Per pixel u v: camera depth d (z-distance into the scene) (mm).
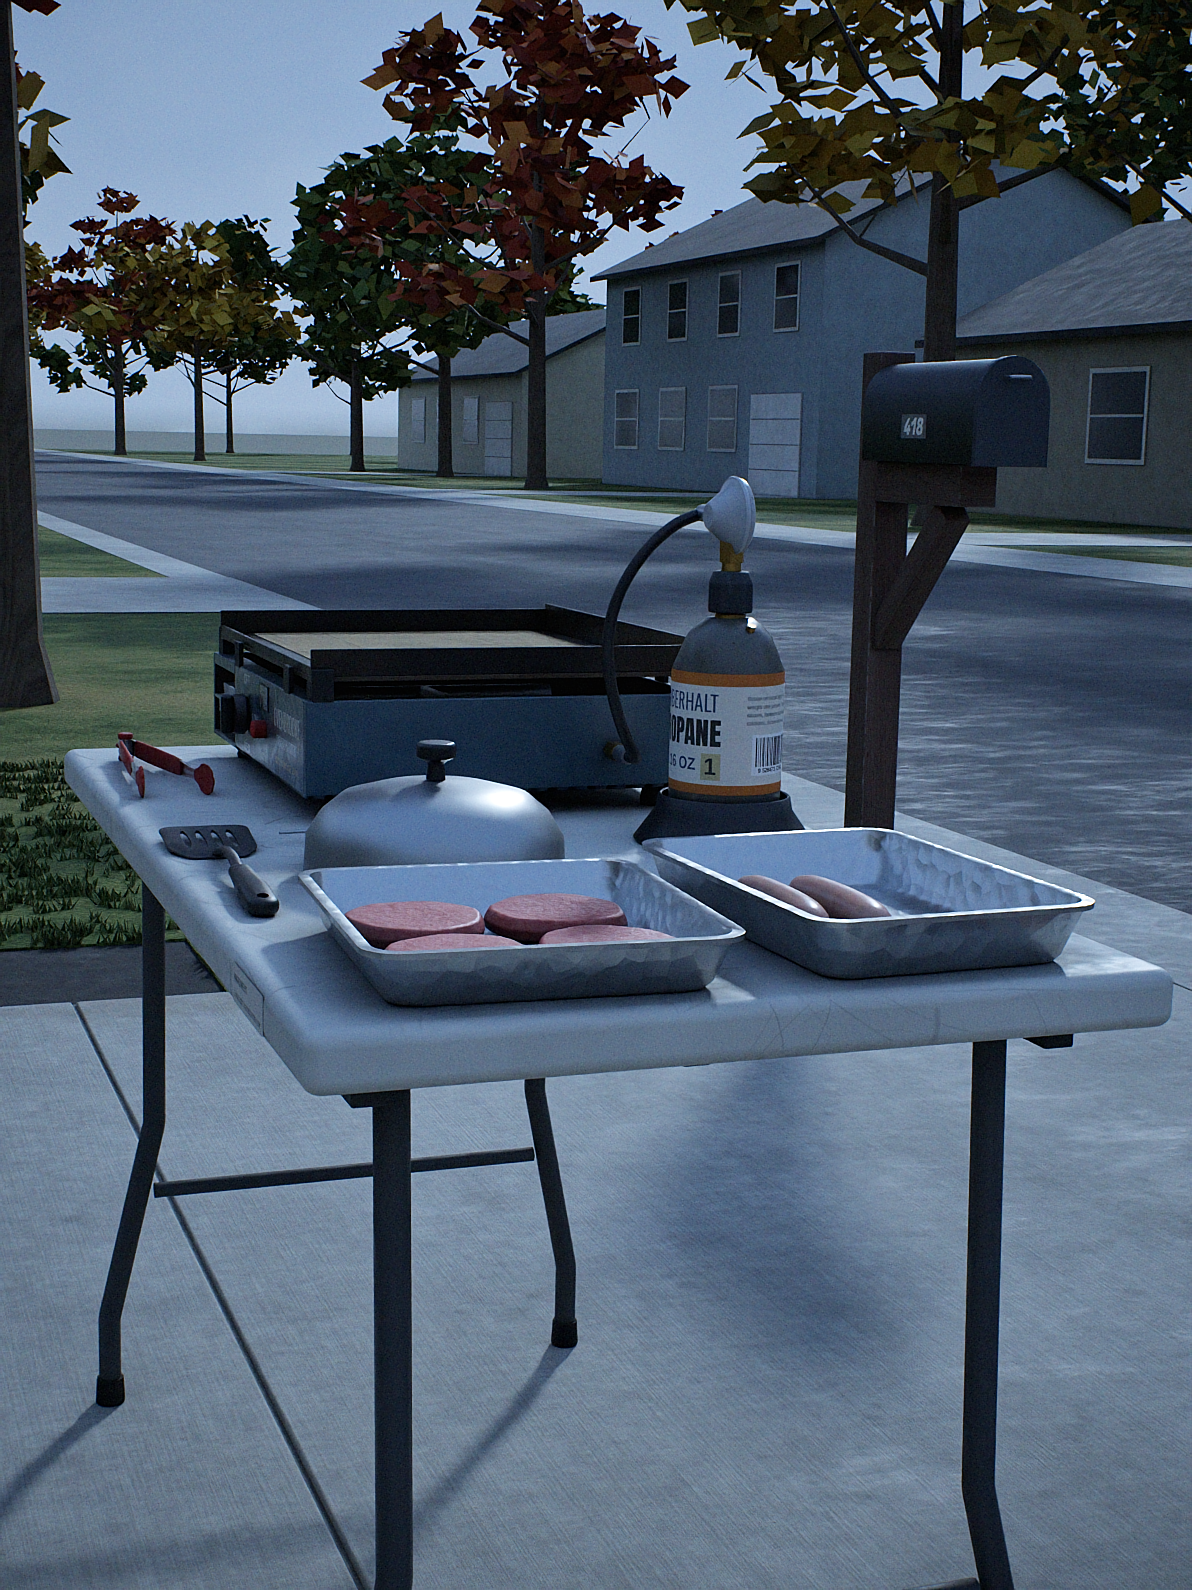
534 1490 2285
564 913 1526
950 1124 3555
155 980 2372
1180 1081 3829
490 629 2471
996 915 1448
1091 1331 2731
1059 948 1491
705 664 1869
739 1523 2225
